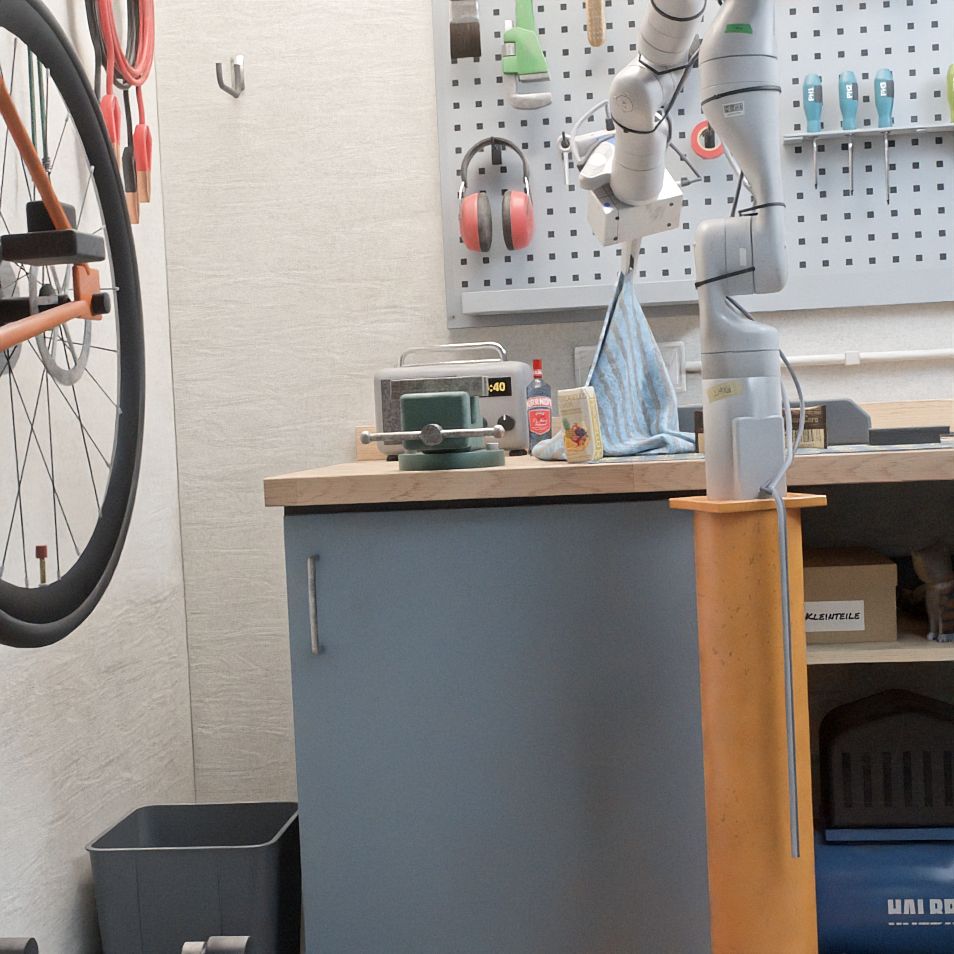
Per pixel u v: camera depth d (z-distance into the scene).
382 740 2.386
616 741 2.342
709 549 1.994
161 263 2.994
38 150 2.458
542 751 2.357
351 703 2.390
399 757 2.384
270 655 3.024
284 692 3.024
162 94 3.002
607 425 2.479
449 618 2.365
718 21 1.983
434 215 2.947
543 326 2.931
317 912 2.411
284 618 3.017
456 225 2.924
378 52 2.946
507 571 2.351
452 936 2.386
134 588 2.785
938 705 2.688
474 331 2.947
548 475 2.289
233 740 3.041
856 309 2.858
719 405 1.990
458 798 2.376
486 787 2.370
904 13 2.807
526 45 2.842
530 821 2.364
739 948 2.000
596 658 2.340
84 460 2.587
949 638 2.428
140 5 2.788
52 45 1.796
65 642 2.482
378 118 2.952
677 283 2.795
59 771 2.439
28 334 1.542
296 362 2.992
